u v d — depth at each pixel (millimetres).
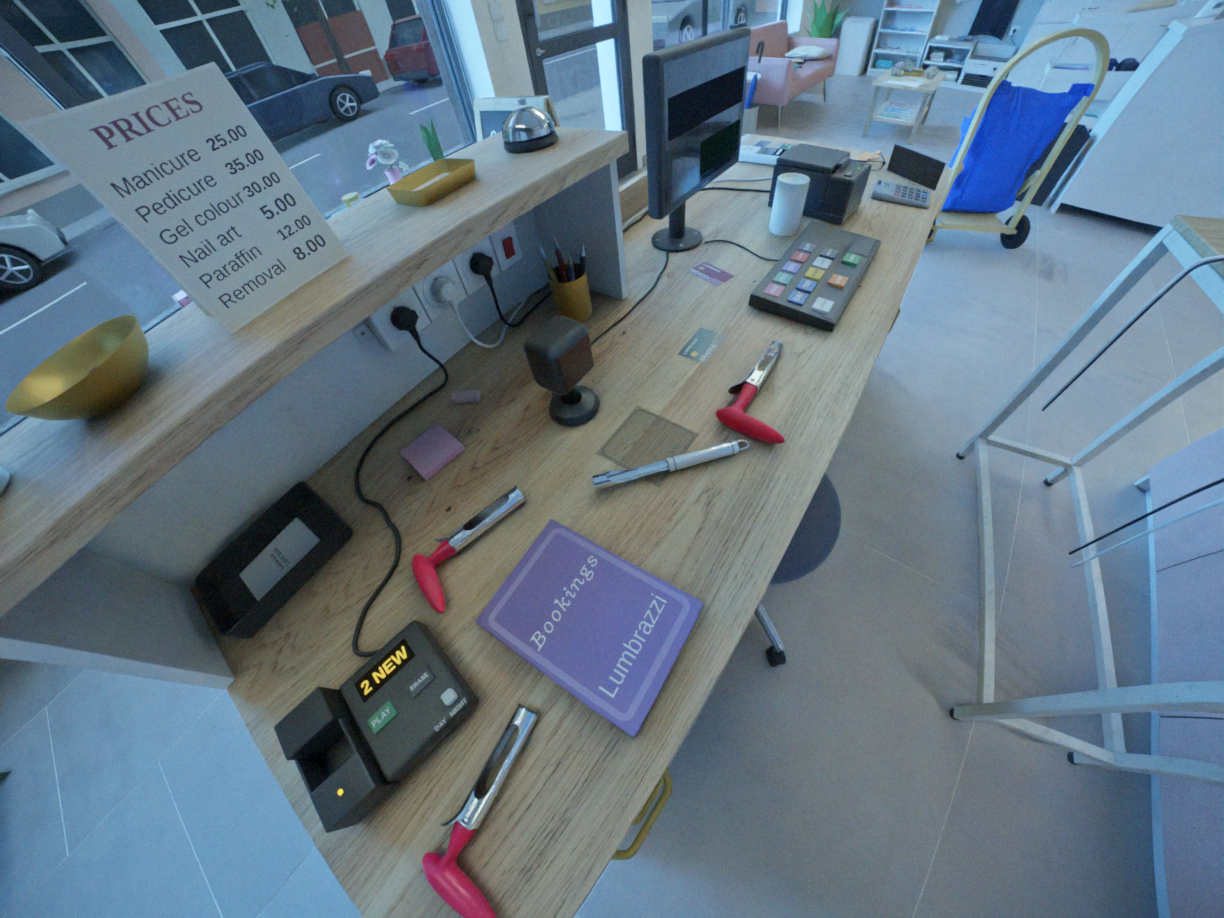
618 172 2982
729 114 712
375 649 454
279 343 331
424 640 422
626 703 376
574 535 484
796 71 3228
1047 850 727
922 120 3329
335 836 350
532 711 399
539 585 454
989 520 1049
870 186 982
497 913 307
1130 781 762
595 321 756
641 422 600
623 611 426
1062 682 901
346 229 465
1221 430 910
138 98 253
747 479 523
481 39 1730
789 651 1059
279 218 356
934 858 760
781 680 1022
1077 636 953
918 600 1082
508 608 443
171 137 275
